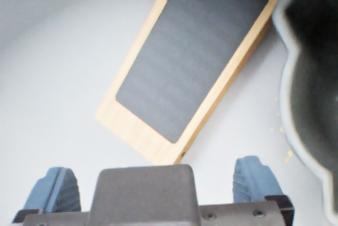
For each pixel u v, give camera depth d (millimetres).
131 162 341
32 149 372
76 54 335
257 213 147
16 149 378
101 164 351
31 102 360
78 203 217
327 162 210
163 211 112
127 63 302
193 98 293
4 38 354
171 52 290
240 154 309
